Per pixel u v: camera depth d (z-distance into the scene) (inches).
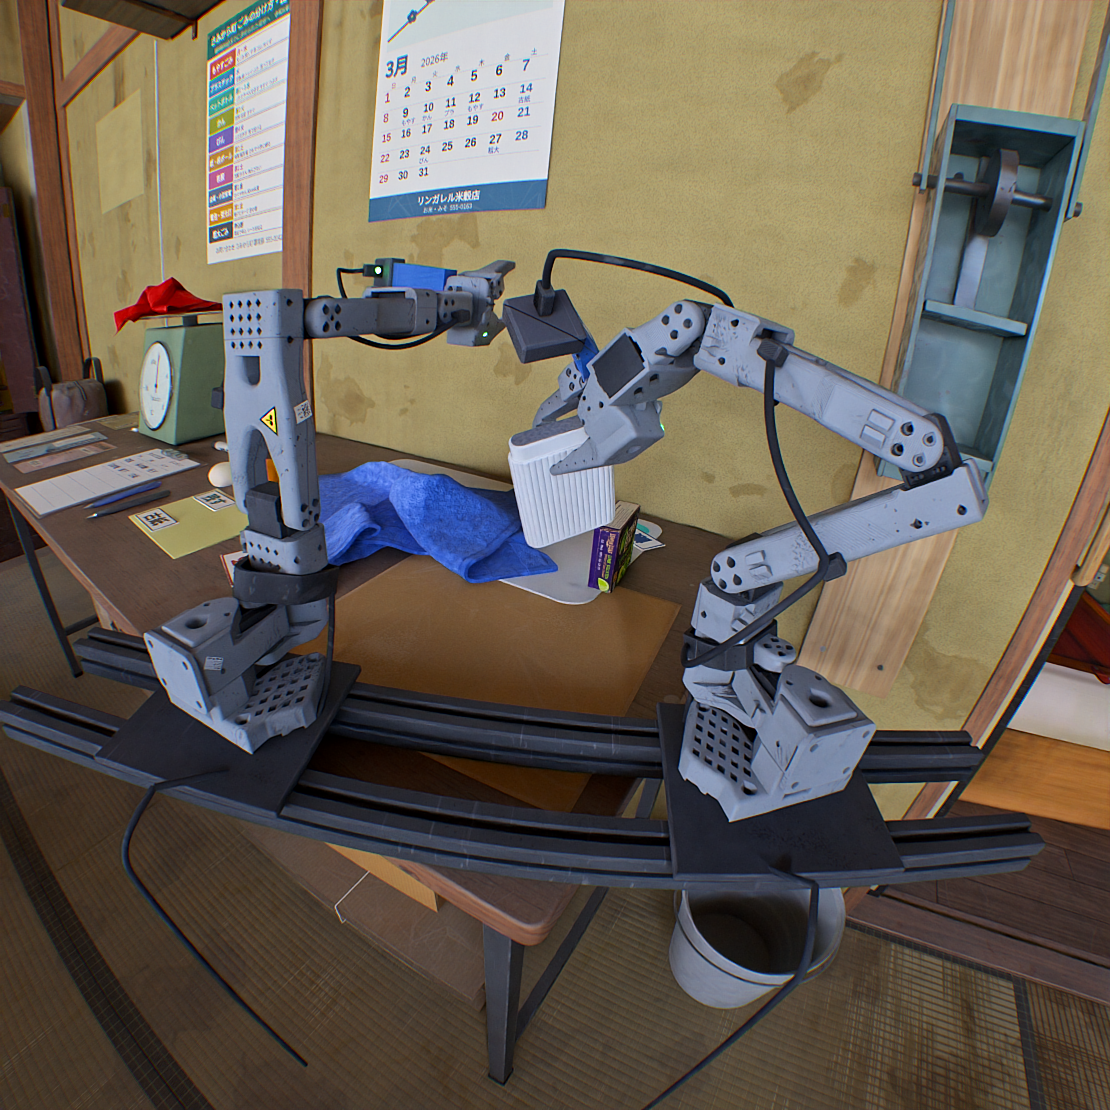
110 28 38.79
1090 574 20.04
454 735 13.01
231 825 37.36
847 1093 22.76
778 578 9.95
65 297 62.88
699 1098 23.22
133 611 17.15
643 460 30.28
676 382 12.06
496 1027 18.14
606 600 21.55
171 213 44.39
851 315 21.99
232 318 9.94
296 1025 24.84
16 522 39.48
